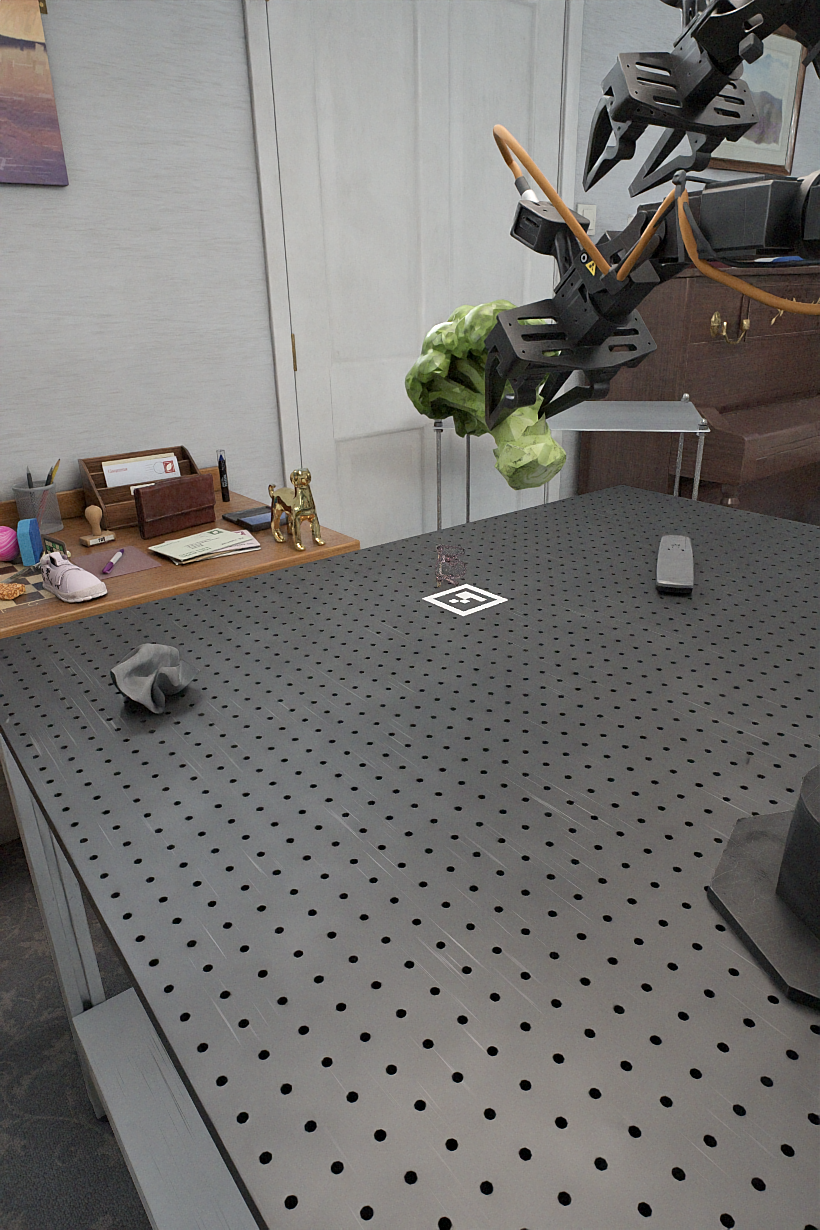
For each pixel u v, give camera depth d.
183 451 1.803
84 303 1.650
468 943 0.500
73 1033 1.171
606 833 0.596
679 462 2.087
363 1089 0.411
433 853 0.580
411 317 2.172
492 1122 0.393
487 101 2.119
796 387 2.825
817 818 0.477
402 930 0.512
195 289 1.782
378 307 2.095
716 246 0.454
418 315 2.190
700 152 0.705
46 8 1.465
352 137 1.914
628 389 2.486
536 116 2.227
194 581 1.338
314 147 1.859
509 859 0.572
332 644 0.928
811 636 0.910
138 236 1.677
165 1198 0.895
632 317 0.584
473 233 2.215
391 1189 0.365
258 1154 0.381
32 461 1.677
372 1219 0.353
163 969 0.488
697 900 0.529
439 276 2.182
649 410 1.919
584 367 0.594
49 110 1.495
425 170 2.059
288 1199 0.364
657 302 2.330
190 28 1.624
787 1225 0.346
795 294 2.646
